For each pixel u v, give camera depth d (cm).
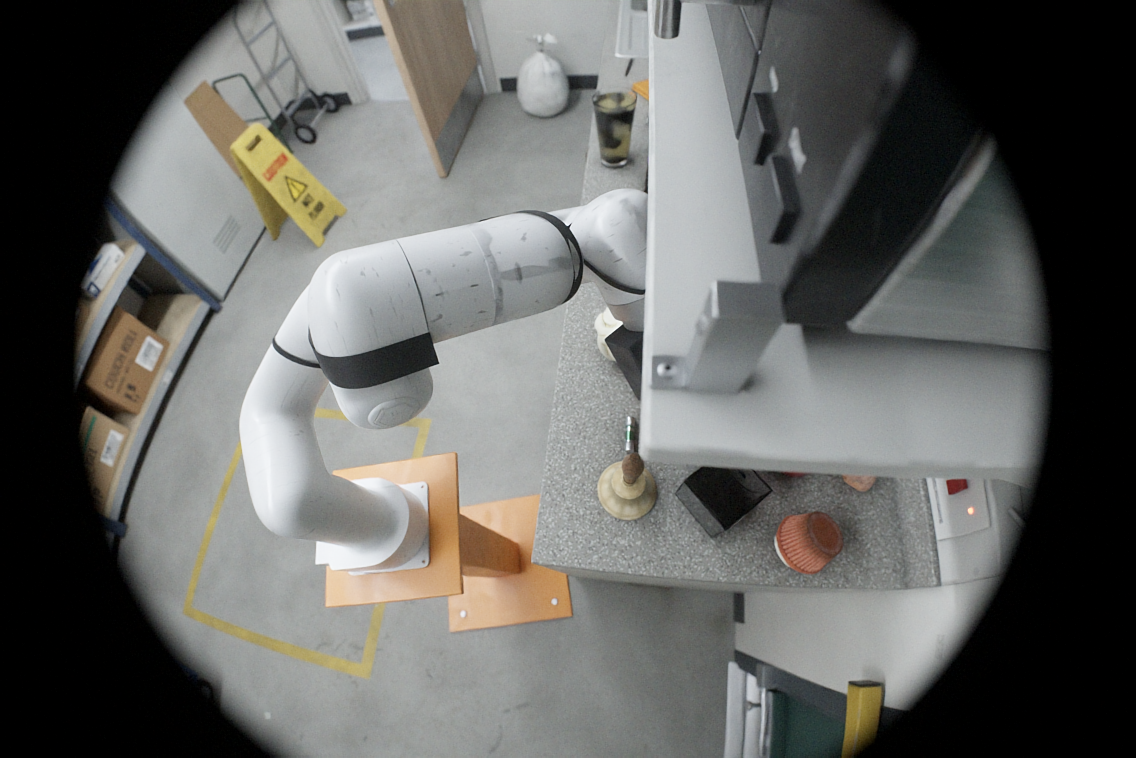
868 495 55.5
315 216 215.2
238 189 208.4
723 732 110.4
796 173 12.7
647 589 131.9
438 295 27.6
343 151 263.1
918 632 46.5
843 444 14.6
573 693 119.5
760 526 55.3
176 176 170.1
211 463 165.4
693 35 29.8
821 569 51.8
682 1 17.1
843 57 9.3
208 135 220.8
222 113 228.1
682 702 115.6
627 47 118.6
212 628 133.4
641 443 16.4
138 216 153.7
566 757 111.0
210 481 161.5
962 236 10.3
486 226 30.2
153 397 170.8
